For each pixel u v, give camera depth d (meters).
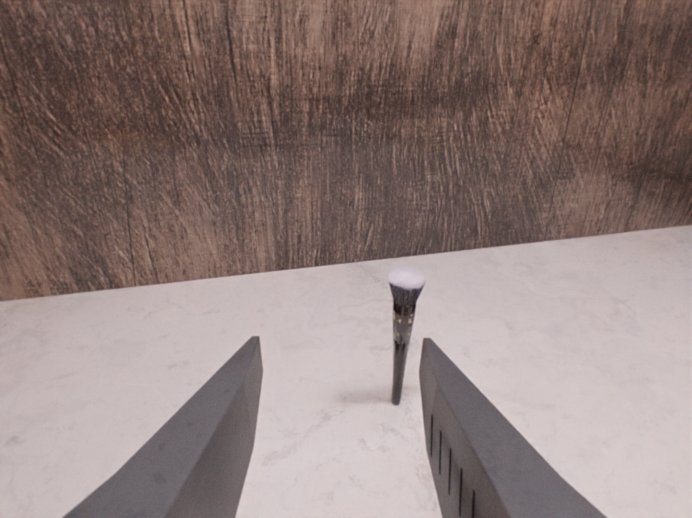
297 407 0.490
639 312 0.652
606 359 0.563
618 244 0.843
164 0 0.541
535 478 0.062
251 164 0.655
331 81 0.629
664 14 0.700
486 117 0.708
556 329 0.615
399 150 0.699
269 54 0.595
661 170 0.839
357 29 0.606
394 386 0.480
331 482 0.413
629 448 0.448
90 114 0.577
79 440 0.450
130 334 0.597
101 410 0.484
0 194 0.595
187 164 0.633
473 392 0.079
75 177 0.607
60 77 0.552
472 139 0.720
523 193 0.790
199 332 0.602
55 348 0.571
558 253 0.809
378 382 0.524
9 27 0.518
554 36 0.675
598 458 0.438
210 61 0.582
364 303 0.665
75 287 0.676
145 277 0.695
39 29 0.525
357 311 0.647
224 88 0.600
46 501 0.394
